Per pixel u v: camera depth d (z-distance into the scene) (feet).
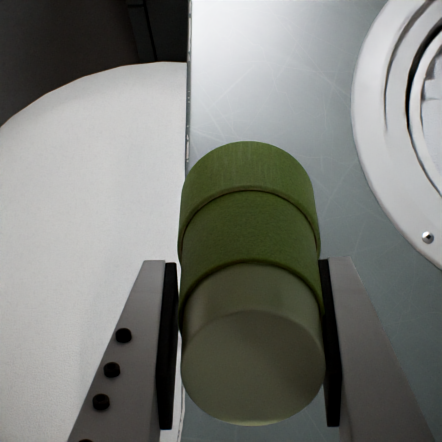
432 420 1.583
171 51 3.983
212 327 0.558
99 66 4.682
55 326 2.455
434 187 1.714
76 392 2.408
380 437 0.517
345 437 0.548
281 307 0.560
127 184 2.550
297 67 1.762
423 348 1.617
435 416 1.585
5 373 2.428
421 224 1.658
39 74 4.683
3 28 4.759
